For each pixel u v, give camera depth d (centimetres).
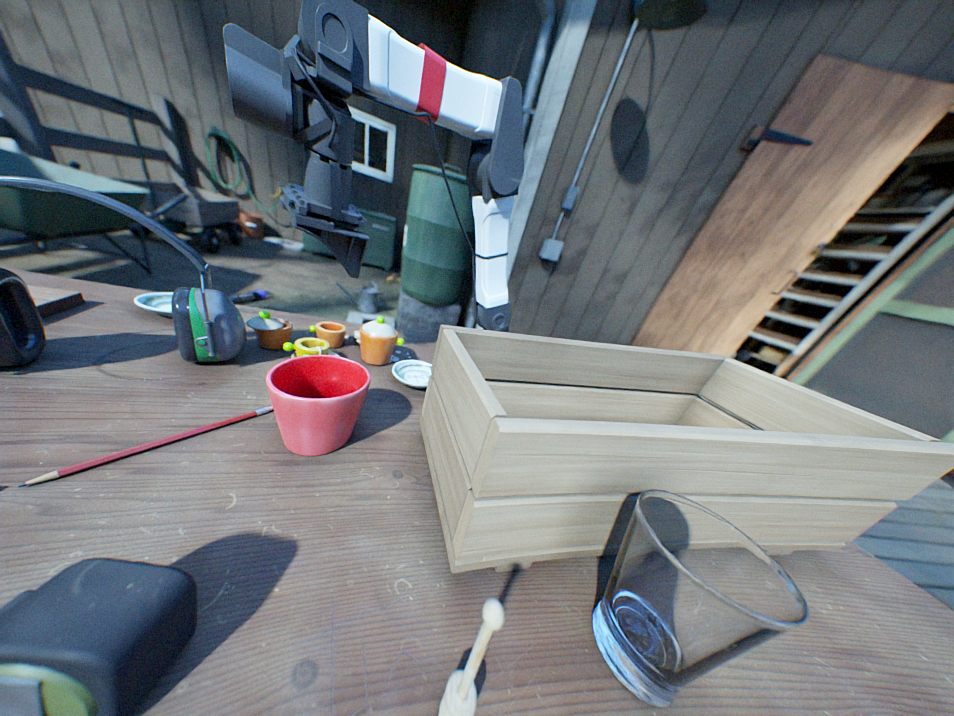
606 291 246.2
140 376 47.0
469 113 47.4
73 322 55.2
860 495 40.0
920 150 313.4
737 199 230.9
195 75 400.1
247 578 28.3
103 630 19.8
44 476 32.9
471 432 27.7
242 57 37.6
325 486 36.4
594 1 170.9
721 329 282.6
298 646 25.4
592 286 241.8
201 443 38.8
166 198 313.1
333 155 43.0
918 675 37.5
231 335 49.7
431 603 29.1
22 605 20.7
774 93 208.5
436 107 45.5
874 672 36.2
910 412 278.3
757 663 33.2
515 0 256.1
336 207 45.5
